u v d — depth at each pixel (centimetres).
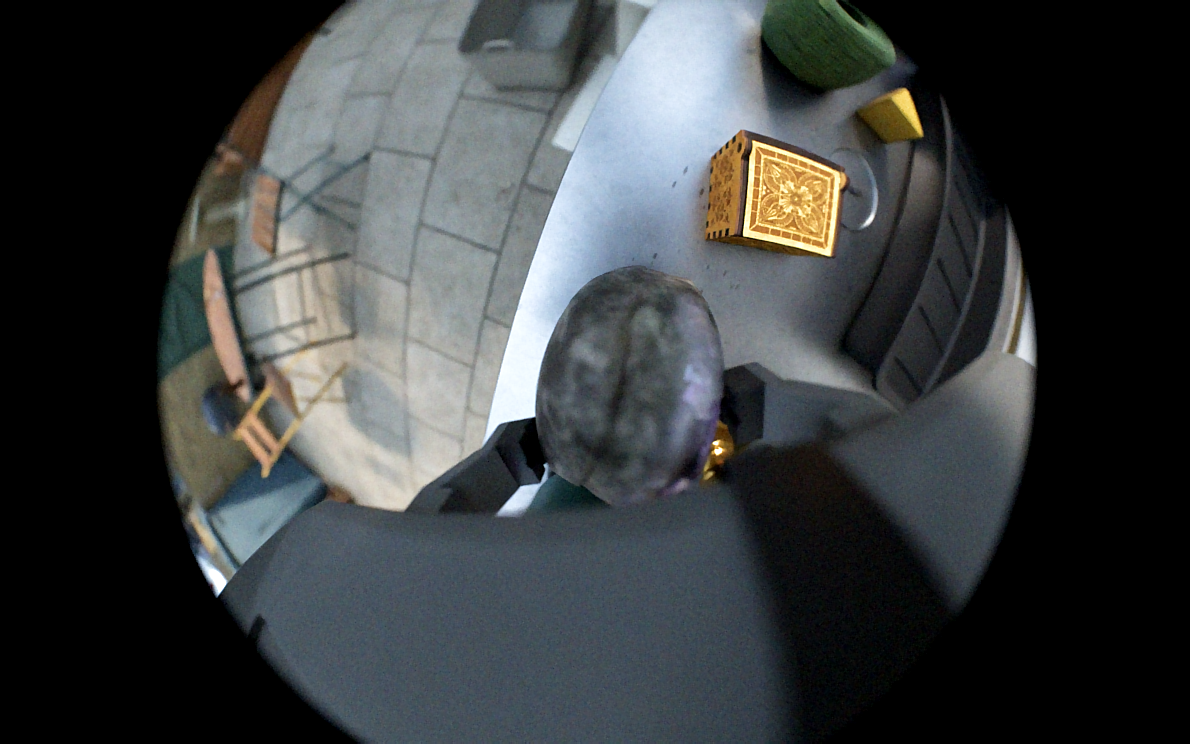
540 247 13.6
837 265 12.1
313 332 115.6
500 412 19.3
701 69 8.1
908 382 14.8
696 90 8.8
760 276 13.3
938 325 11.7
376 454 163.7
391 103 59.4
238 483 109.9
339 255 86.8
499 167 77.1
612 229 12.9
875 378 10.3
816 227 8.5
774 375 5.5
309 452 193.3
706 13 5.7
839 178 7.2
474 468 6.1
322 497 210.3
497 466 6.7
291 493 167.4
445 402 129.2
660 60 8.1
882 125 5.8
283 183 37.5
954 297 9.9
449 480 5.5
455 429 138.1
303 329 115.2
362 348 117.7
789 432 5.0
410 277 98.2
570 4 40.5
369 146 68.4
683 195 11.7
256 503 119.1
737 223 9.0
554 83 57.2
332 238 88.2
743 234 9.2
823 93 7.0
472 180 79.3
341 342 117.1
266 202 38.3
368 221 85.5
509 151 74.3
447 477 5.6
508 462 6.9
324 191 75.7
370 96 54.9
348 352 120.0
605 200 12.2
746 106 8.8
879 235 10.5
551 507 15.0
